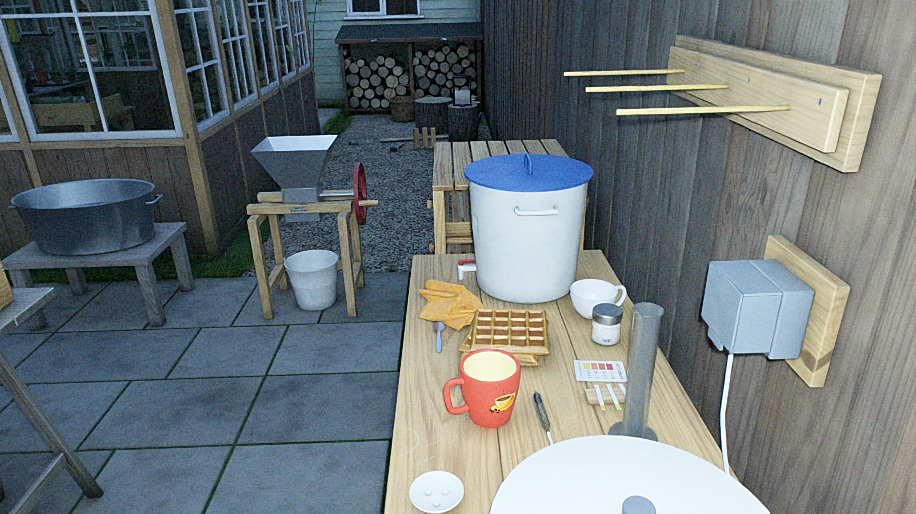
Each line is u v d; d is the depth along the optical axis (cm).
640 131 164.0
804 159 87.8
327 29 843.6
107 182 329.1
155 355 289.3
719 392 119.9
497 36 592.6
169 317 322.9
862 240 76.0
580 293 147.7
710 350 123.2
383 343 294.6
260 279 309.0
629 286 178.7
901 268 70.4
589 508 69.8
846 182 78.7
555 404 114.2
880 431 74.7
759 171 101.8
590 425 108.6
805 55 86.8
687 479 73.8
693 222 130.2
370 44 853.5
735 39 106.1
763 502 103.9
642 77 159.2
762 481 104.1
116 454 227.6
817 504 87.3
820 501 86.5
